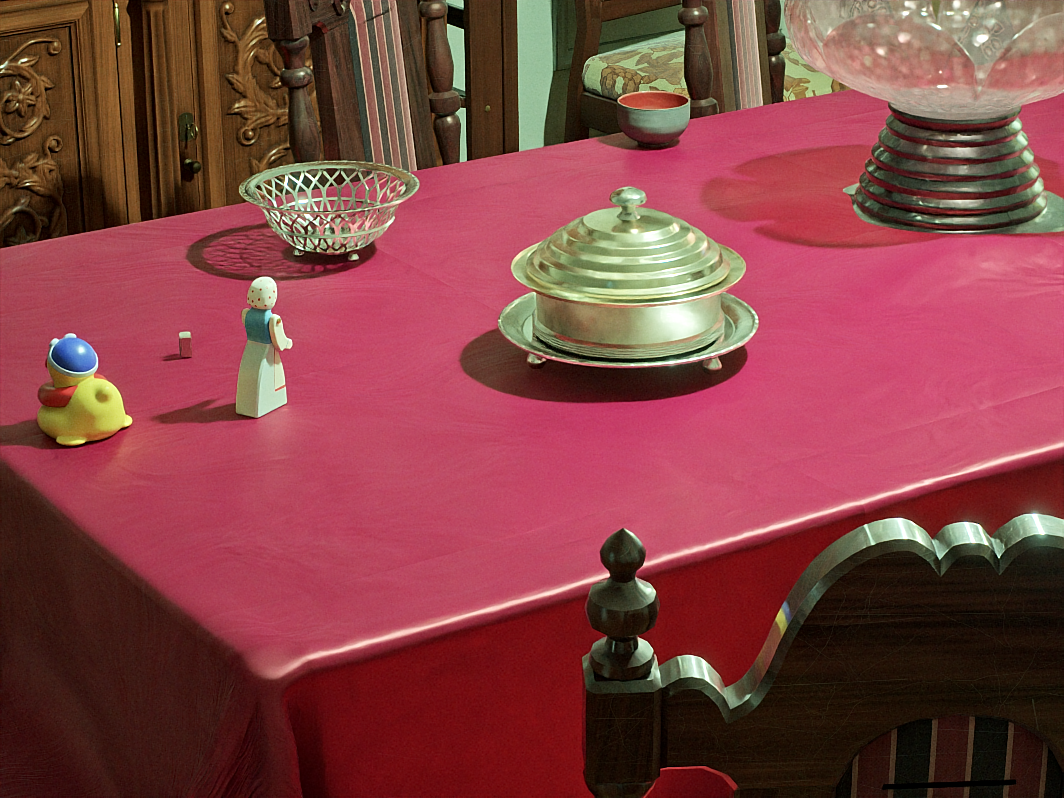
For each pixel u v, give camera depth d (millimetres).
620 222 2562
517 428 2443
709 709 1558
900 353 2612
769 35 3974
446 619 2075
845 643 1542
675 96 3326
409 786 2095
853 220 2962
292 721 2029
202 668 2085
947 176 2911
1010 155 2928
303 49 3296
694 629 2214
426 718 2085
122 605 2197
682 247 2545
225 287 2821
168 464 2372
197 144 4311
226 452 2397
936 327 2670
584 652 2155
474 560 2177
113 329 2703
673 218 2583
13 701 2423
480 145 4648
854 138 3326
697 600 2205
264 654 2018
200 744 2099
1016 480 2366
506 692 2123
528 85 5253
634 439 2415
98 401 2409
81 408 2406
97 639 2259
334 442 2416
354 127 3435
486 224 3015
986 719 1585
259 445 2411
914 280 2750
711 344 2571
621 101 3313
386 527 2240
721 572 2208
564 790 2194
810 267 2835
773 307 2734
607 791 1579
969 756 1595
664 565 2173
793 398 2505
